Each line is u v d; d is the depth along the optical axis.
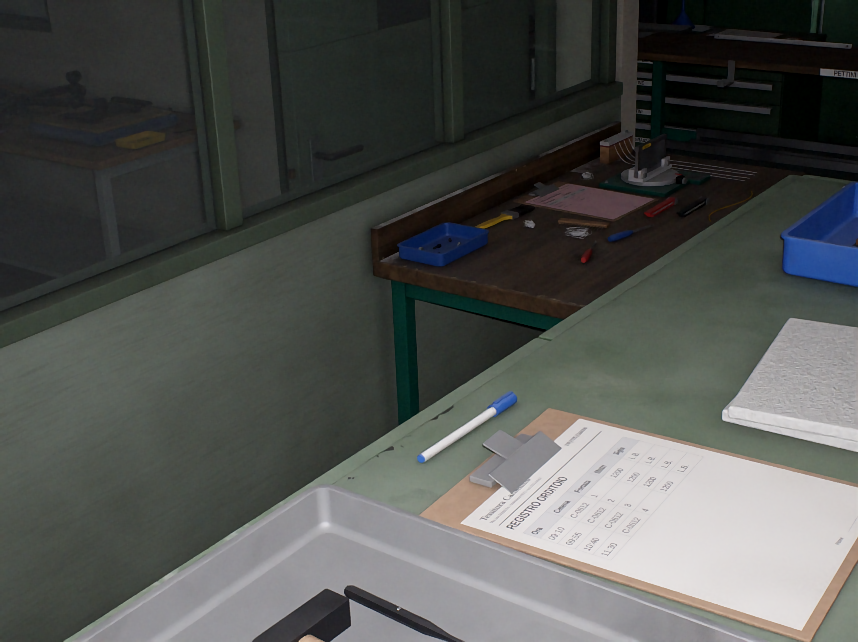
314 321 2.812
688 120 5.436
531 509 1.004
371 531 0.962
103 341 2.320
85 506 2.366
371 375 3.032
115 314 2.330
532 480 1.047
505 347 3.531
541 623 0.863
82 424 2.319
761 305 1.396
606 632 0.848
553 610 0.871
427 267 2.865
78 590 2.394
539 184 3.378
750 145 4.497
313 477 2.926
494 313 2.799
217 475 2.651
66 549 2.349
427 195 3.071
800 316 1.362
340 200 2.791
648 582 0.904
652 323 1.360
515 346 3.576
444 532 0.913
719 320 1.360
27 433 2.219
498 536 0.969
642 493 1.021
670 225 3.082
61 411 2.272
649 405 1.176
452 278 2.795
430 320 3.193
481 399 1.201
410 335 2.992
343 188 2.816
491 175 3.289
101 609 2.454
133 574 2.507
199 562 0.884
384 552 0.952
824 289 1.434
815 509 0.988
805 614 0.862
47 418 2.249
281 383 2.762
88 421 2.329
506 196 3.315
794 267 1.470
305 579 0.923
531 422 1.146
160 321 2.427
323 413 2.908
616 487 1.031
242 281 2.593
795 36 5.419
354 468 1.090
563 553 0.943
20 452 2.215
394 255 2.950
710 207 3.205
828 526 0.964
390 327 3.056
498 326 3.476
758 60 4.100
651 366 1.257
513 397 1.181
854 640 0.839
